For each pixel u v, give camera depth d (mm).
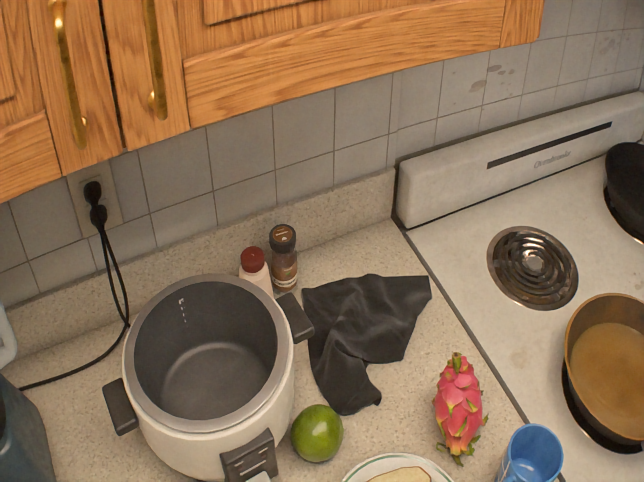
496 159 1120
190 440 683
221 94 479
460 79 1036
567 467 813
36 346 924
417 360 942
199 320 861
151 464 818
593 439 840
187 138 856
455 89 1045
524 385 909
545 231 1129
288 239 955
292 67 495
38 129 415
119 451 828
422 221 1127
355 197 1070
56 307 900
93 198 795
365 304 1003
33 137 416
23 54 378
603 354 921
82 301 920
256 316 830
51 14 367
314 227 1067
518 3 559
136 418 716
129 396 716
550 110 1202
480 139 1125
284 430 785
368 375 924
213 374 857
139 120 457
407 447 845
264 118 899
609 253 1095
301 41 483
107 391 737
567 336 893
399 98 995
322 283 1041
